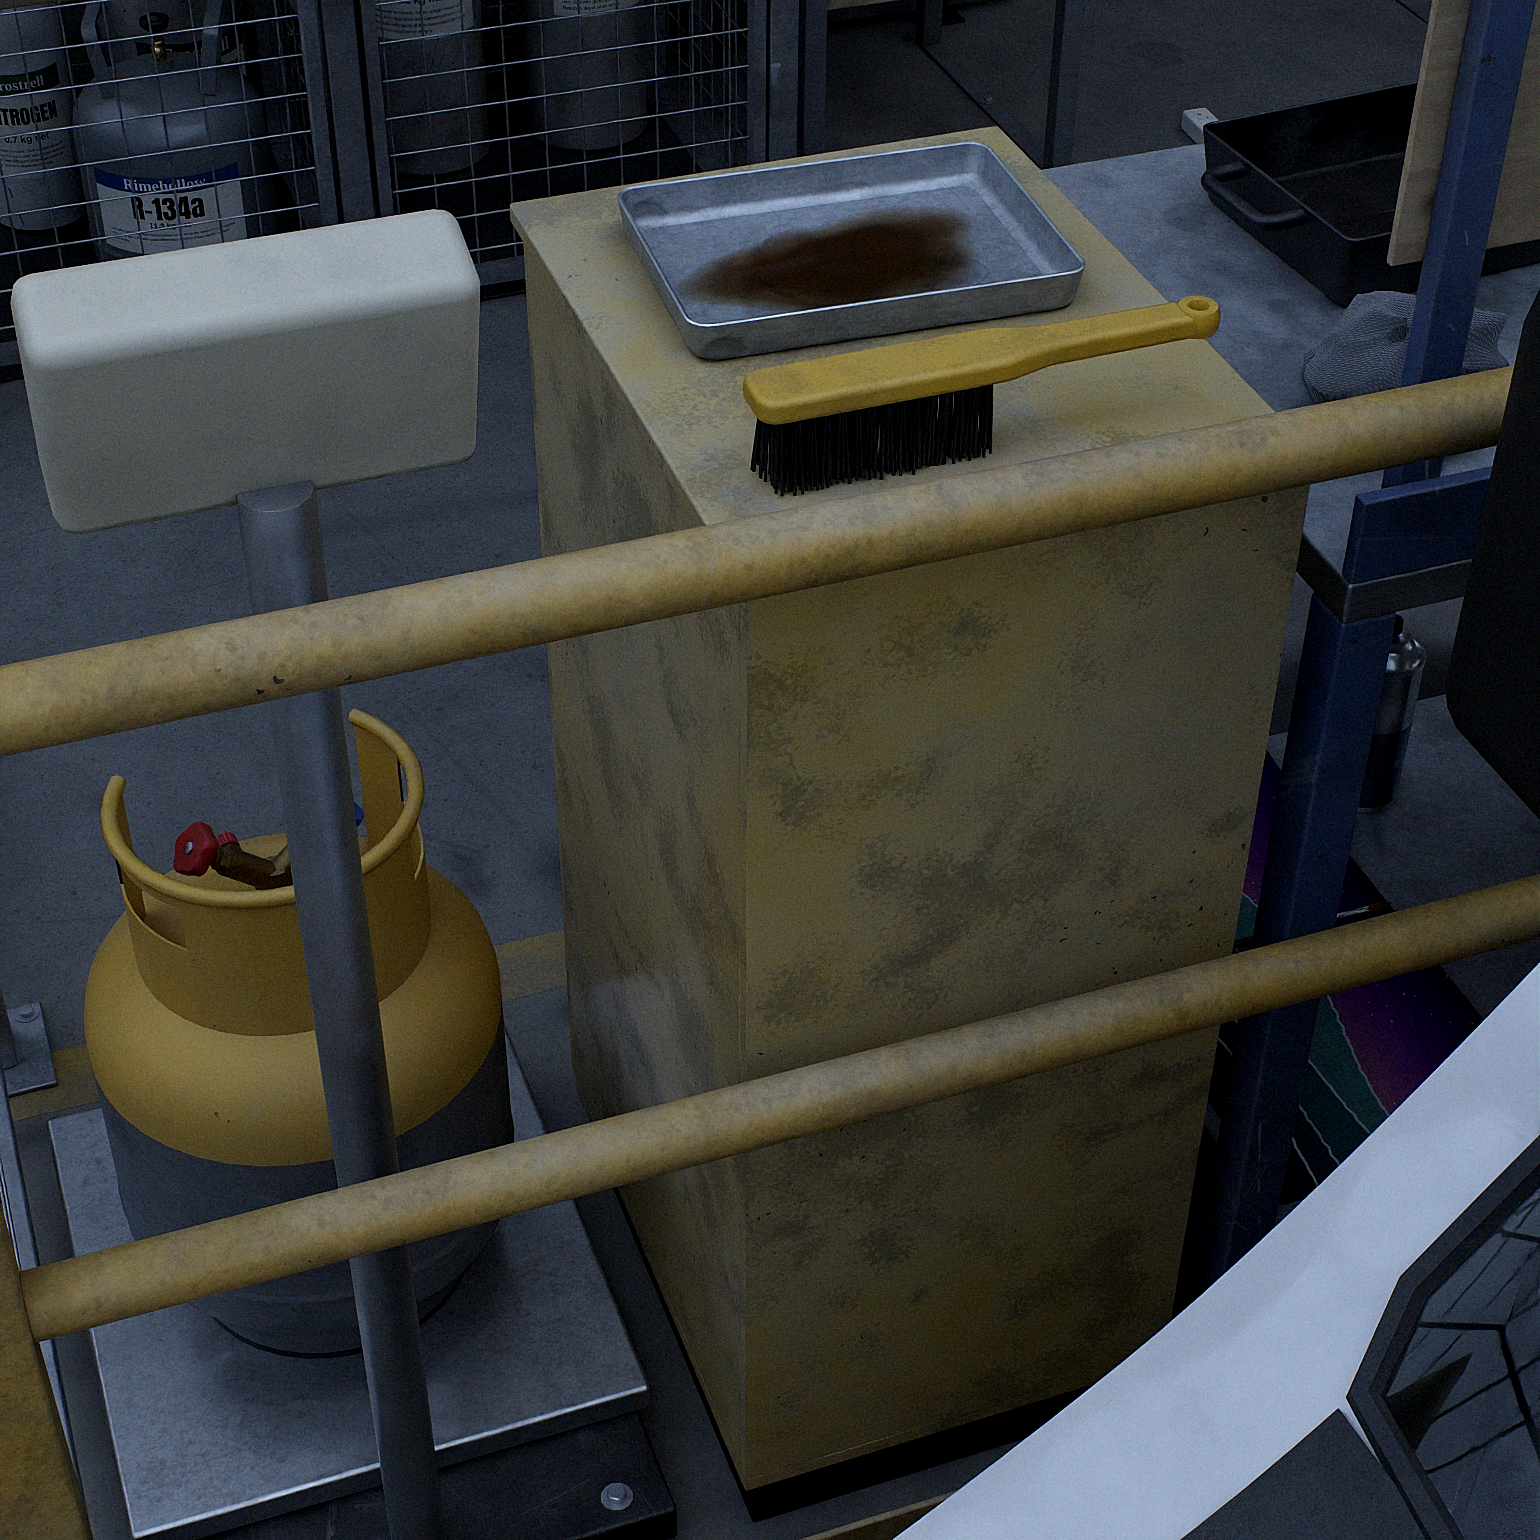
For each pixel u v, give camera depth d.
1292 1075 1.856
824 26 3.445
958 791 1.560
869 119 3.873
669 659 1.605
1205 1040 1.795
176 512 1.312
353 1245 1.496
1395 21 4.169
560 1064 2.358
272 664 1.230
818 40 3.455
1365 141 1.993
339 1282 1.889
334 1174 1.817
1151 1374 1.314
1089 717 1.561
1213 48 4.081
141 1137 1.831
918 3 4.045
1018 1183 1.820
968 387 1.453
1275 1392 1.267
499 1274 2.067
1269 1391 1.269
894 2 4.116
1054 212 1.729
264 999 1.762
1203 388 1.556
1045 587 1.484
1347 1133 2.049
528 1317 2.034
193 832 1.785
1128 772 1.602
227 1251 1.474
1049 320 1.617
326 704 1.390
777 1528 1.980
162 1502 1.899
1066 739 1.565
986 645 1.495
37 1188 2.237
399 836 1.750
